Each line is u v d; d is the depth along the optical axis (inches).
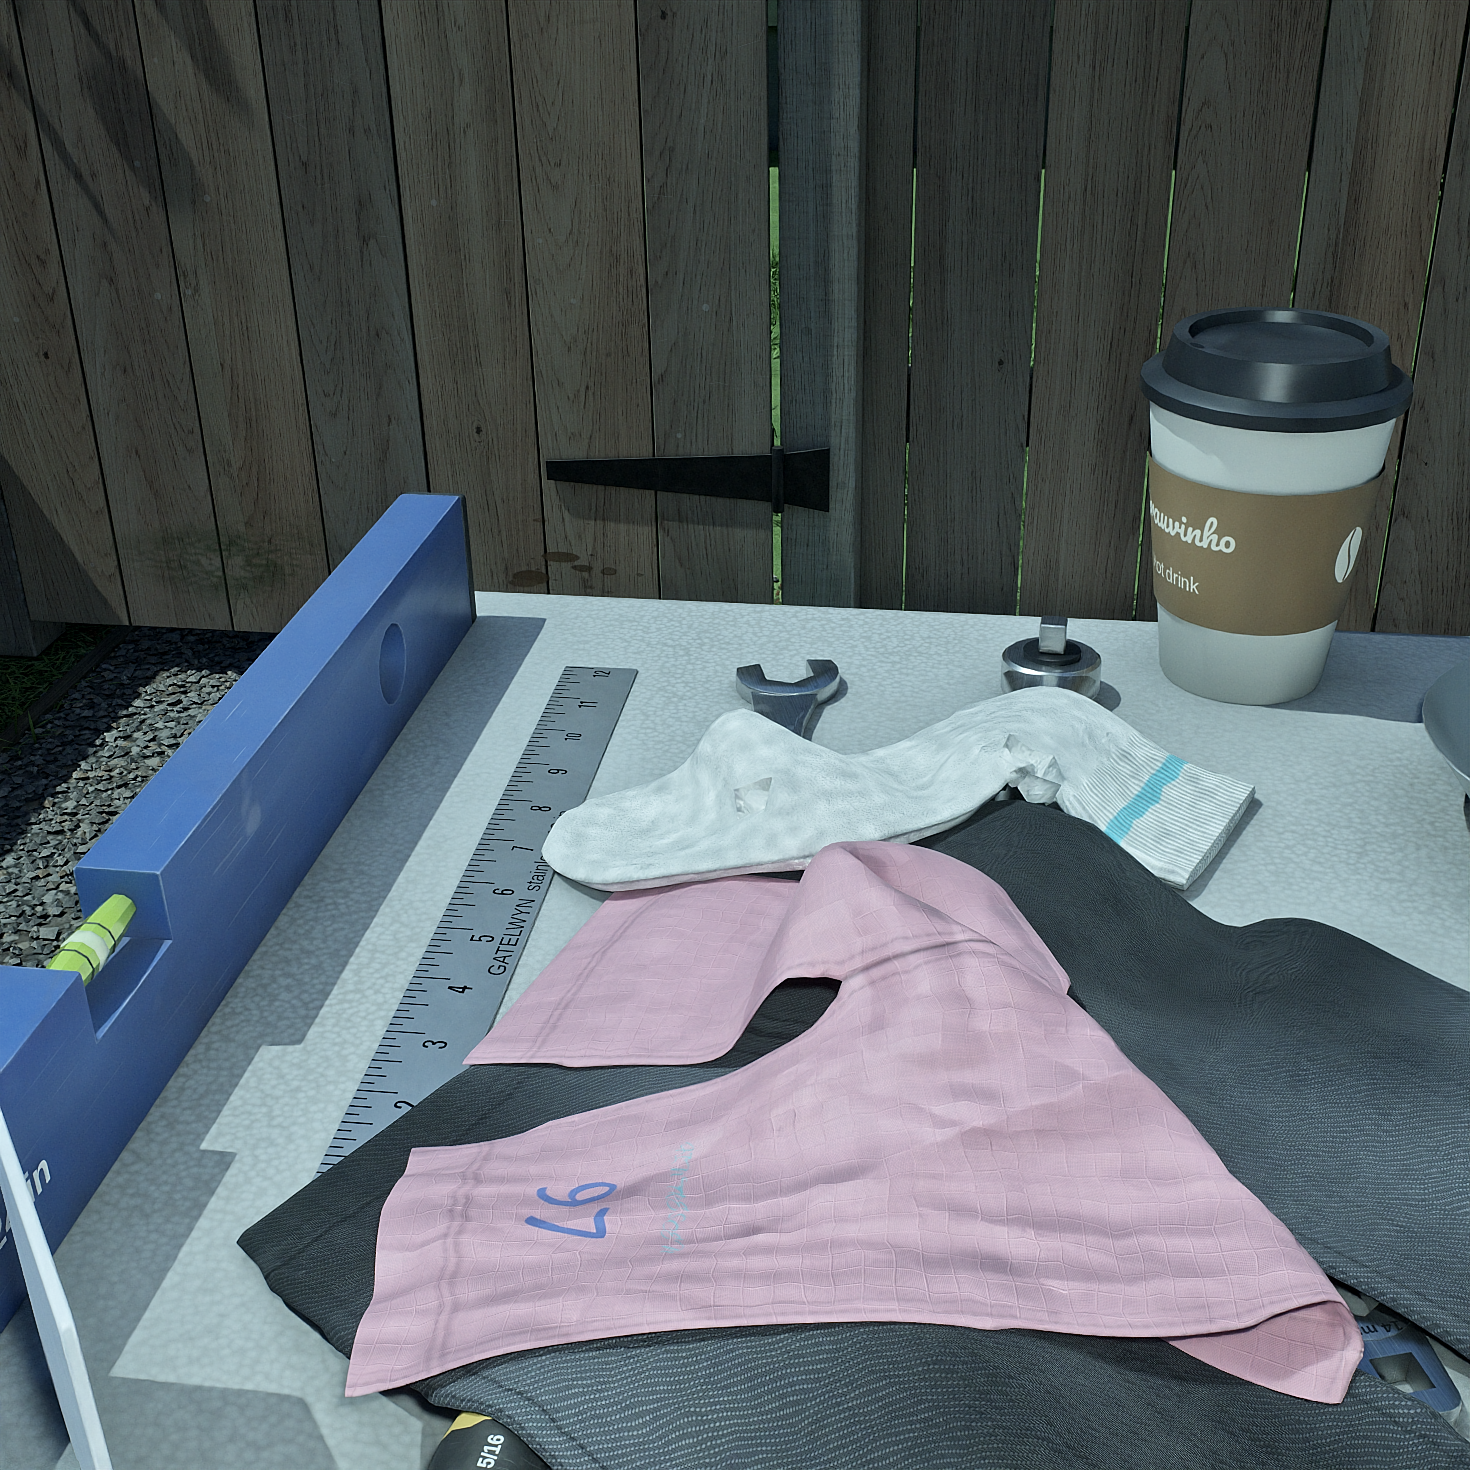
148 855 19.06
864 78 79.17
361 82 80.00
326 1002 20.47
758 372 83.42
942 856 19.83
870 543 90.79
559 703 26.74
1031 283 83.73
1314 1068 18.41
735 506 86.61
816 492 85.54
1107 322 84.05
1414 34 76.64
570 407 85.57
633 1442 13.56
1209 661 26.27
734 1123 16.72
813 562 87.84
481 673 27.77
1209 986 19.78
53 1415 15.41
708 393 84.23
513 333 84.31
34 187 84.43
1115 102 79.61
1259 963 20.14
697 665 27.88
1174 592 26.17
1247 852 22.92
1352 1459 14.40
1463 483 85.08
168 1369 15.83
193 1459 14.99
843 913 17.73
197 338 86.70
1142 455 86.69
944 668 27.65
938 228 83.20
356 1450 15.04
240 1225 17.37
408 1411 15.38
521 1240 15.77
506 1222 16.04
